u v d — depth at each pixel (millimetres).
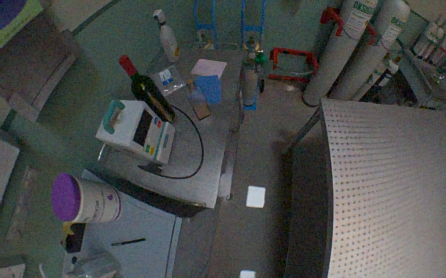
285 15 1046
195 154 450
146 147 334
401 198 297
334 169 431
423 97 703
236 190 1077
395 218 258
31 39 144
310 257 566
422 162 352
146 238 252
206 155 449
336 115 556
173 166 424
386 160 409
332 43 957
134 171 403
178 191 377
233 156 972
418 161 363
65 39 228
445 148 340
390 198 314
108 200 249
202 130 501
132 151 308
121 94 574
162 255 228
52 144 233
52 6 182
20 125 127
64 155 274
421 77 734
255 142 1328
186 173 412
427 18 584
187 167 424
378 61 889
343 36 846
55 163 231
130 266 183
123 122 298
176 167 422
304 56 1329
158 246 243
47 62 214
